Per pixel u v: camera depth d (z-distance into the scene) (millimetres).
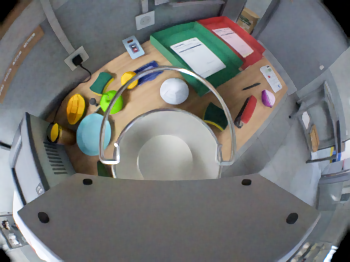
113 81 511
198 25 535
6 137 200
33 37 94
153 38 494
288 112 1386
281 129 1334
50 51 237
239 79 541
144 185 72
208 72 531
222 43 511
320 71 505
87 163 455
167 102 505
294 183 1227
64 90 460
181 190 67
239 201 51
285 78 1295
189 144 450
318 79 696
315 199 1168
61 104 487
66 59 334
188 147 480
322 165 1305
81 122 456
